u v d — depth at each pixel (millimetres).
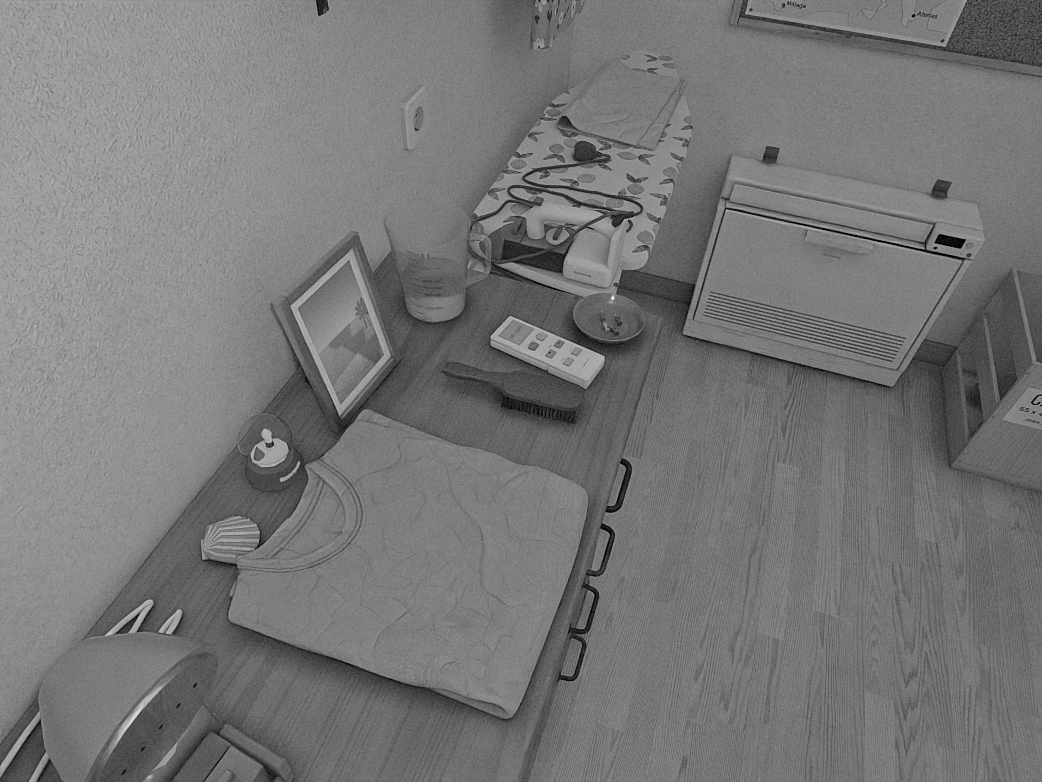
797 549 1927
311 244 1015
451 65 1315
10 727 715
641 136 1648
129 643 470
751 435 2193
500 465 881
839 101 1979
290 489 889
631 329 1104
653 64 1940
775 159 2136
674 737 1588
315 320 878
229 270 854
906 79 1890
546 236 1256
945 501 2056
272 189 893
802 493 2054
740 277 2224
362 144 1078
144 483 810
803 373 2387
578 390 976
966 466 2114
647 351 1085
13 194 567
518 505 855
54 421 666
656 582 1843
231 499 875
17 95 549
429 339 1082
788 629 1771
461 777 677
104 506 758
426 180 1347
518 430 969
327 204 1028
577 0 1552
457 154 1463
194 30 702
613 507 1007
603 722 1603
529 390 972
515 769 684
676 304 2602
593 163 1572
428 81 1240
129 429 763
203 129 750
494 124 1634
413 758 687
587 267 1225
